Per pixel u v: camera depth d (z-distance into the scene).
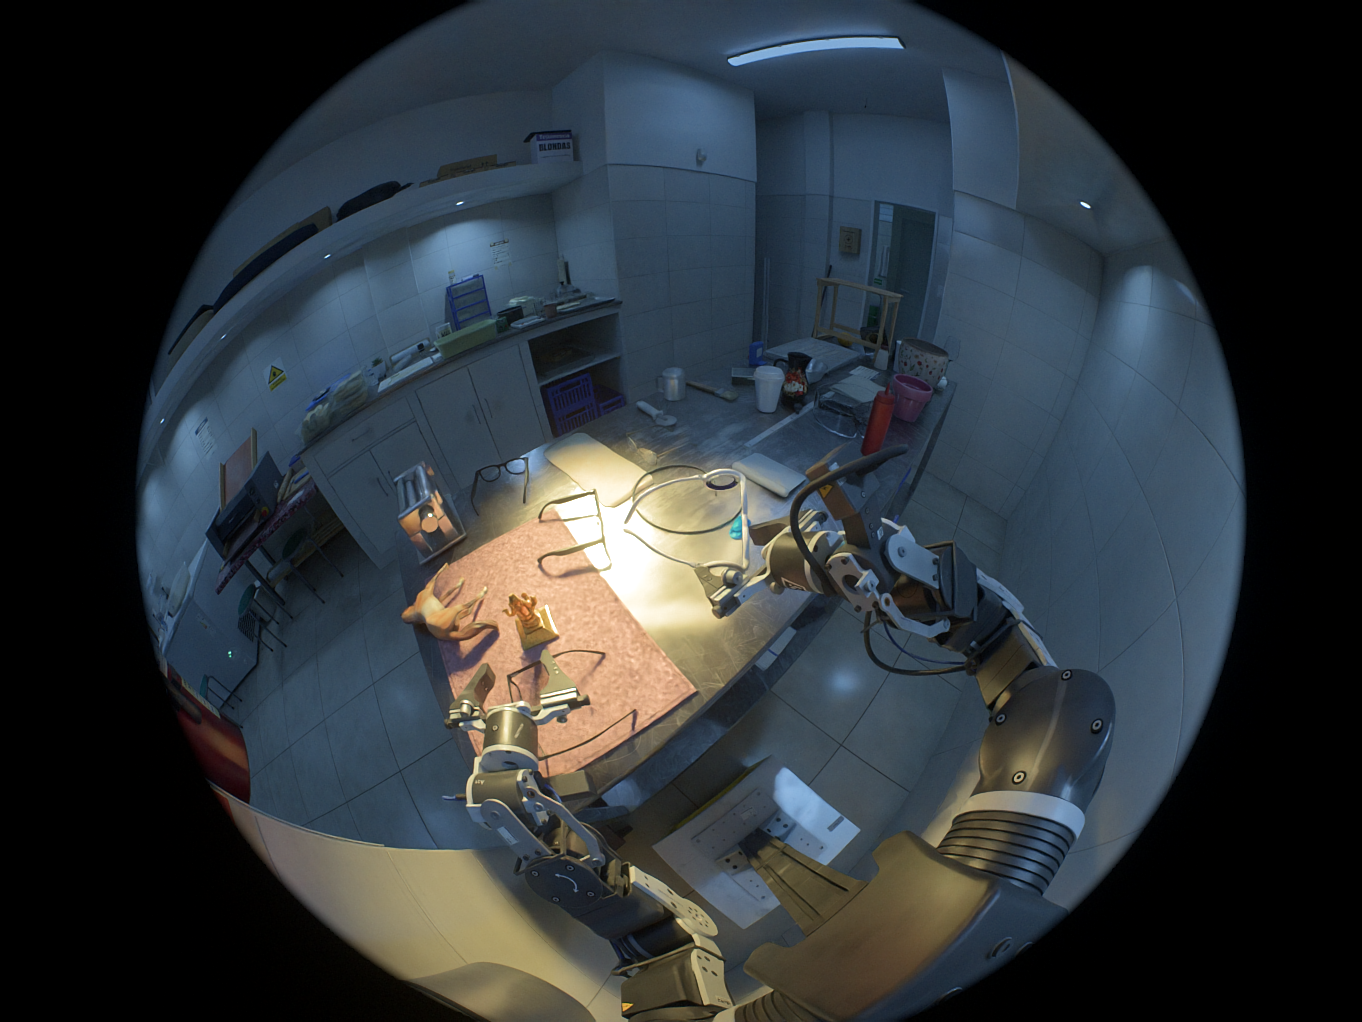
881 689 1.156
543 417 2.115
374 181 0.750
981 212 0.911
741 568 0.394
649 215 1.776
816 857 0.453
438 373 1.464
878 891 0.085
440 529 0.668
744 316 2.951
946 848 0.082
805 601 0.544
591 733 0.393
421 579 0.581
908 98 0.784
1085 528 0.652
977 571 0.266
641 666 0.469
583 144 1.319
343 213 0.627
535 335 1.775
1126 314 0.349
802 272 3.072
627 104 1.071
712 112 1.385
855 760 0.961
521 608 0.461
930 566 0.227
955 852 0.073
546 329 1.803
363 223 0.762
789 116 1.795
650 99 1.106
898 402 0.954
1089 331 0.766
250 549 0.781
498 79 0.627
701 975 0.070
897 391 0.929
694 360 2.830
